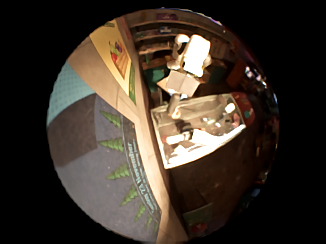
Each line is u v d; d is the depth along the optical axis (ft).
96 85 0.286
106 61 0.338
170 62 2.059
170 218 0.556
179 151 1.643
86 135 0.199
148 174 0.801
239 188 2.475
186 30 1.341
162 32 1.510
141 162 0.745
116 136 0.462
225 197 2.709
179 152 1.637
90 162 0.175
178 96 1.030
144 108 1.874
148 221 0.207
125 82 0.829
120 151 0.454
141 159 0.777
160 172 1.477
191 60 0.565
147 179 0.700
